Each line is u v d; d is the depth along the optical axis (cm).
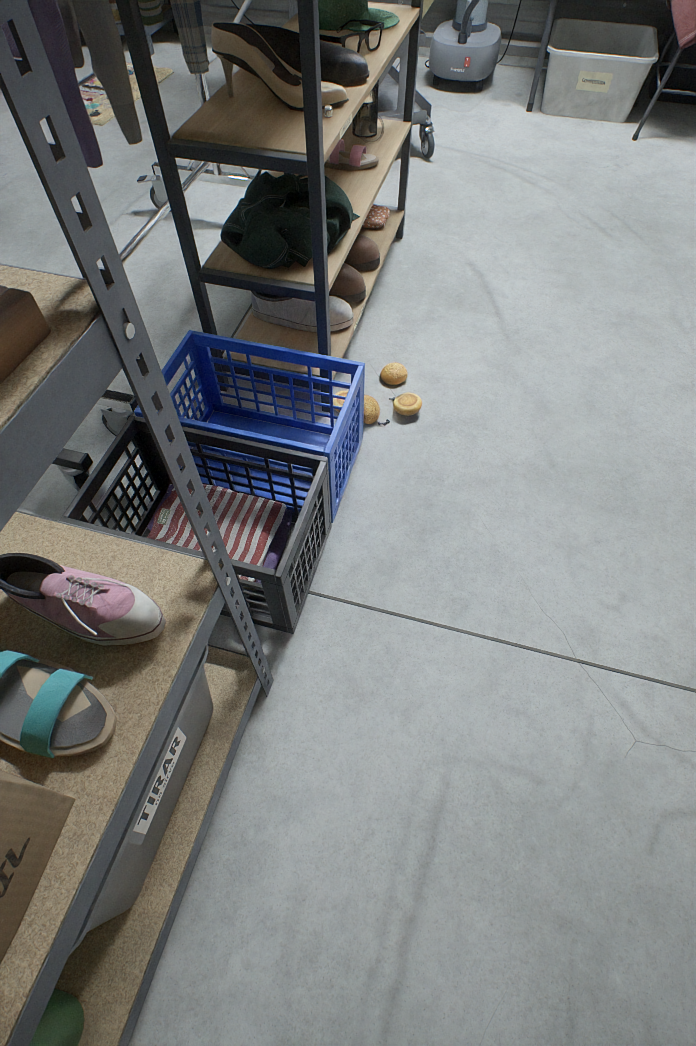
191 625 65.9
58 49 88.6
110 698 61.2
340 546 126.6
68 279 38.5
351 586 121.0
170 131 244.5
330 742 103.2
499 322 171.0
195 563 70.6
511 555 125.3
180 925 88.0
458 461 140.4
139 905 79.6
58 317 36.2
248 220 118.1
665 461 140.3
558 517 131.0
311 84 89.1
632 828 95.4
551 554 125.4
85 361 36.1
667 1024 81.4
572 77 238.9
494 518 130.8
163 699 61.1
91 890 53.9
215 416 147.0
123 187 217.3
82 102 95.3
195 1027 81.3
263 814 96.6
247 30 106.6
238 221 126.5
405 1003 82.7
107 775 56.9
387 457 141.2
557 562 124.2
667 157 230.4
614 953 86.0
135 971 75.5
